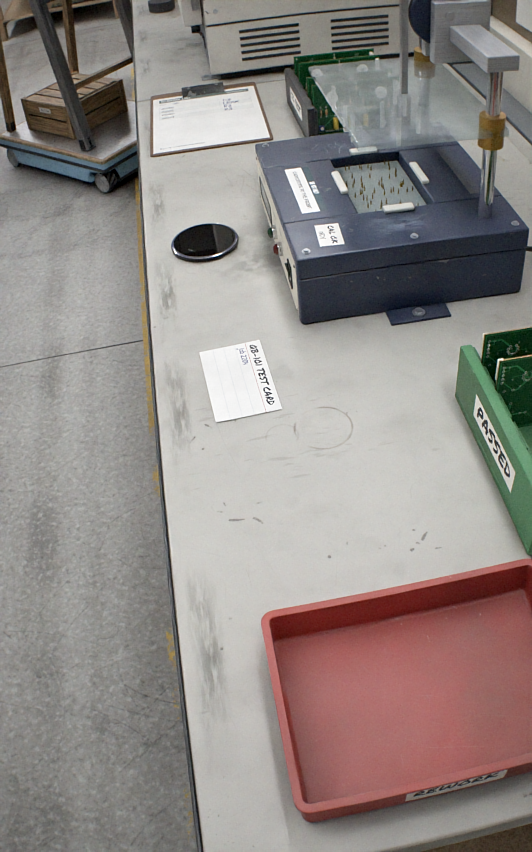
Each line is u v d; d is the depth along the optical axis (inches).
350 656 25.55
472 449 31.76
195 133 55.68
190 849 53.04
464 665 24.85
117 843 53.64
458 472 30.97
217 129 55.83
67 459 82.63
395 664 25.16
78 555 73.48
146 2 86.80
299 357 36.77
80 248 113.12
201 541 29.72
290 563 28.65
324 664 25.43
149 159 53.58
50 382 91.91
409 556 28.37
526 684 24.07
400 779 22.32
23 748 59.63
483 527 28.94
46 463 82.48
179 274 42.62
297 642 26.12
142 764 58.20
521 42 54.36
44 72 176.08
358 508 30.18
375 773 22.55
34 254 113.42
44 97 127.00
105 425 85.81
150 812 55.31
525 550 28.00
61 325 99.82
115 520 76.18
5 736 60.46
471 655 25.08
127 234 114.55
